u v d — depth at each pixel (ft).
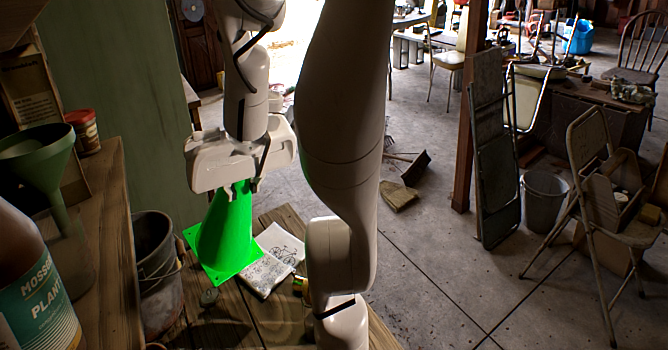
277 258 3.226
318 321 1.631
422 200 9.035
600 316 6.020
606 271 6.779
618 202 5.478
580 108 9.392
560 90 9.999
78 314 1.322
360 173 1.060
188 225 3.532
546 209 7.434
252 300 2.888
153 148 3.143
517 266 7.043
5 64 1.612
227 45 1.533
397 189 9.248
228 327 2.693
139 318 1.293
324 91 0.914
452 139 11.584
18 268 0.946
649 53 17.249
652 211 5.407
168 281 2.639
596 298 6.312
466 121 7.691
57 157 1.517
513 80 7.317
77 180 1.920
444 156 10.738
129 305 1.339
